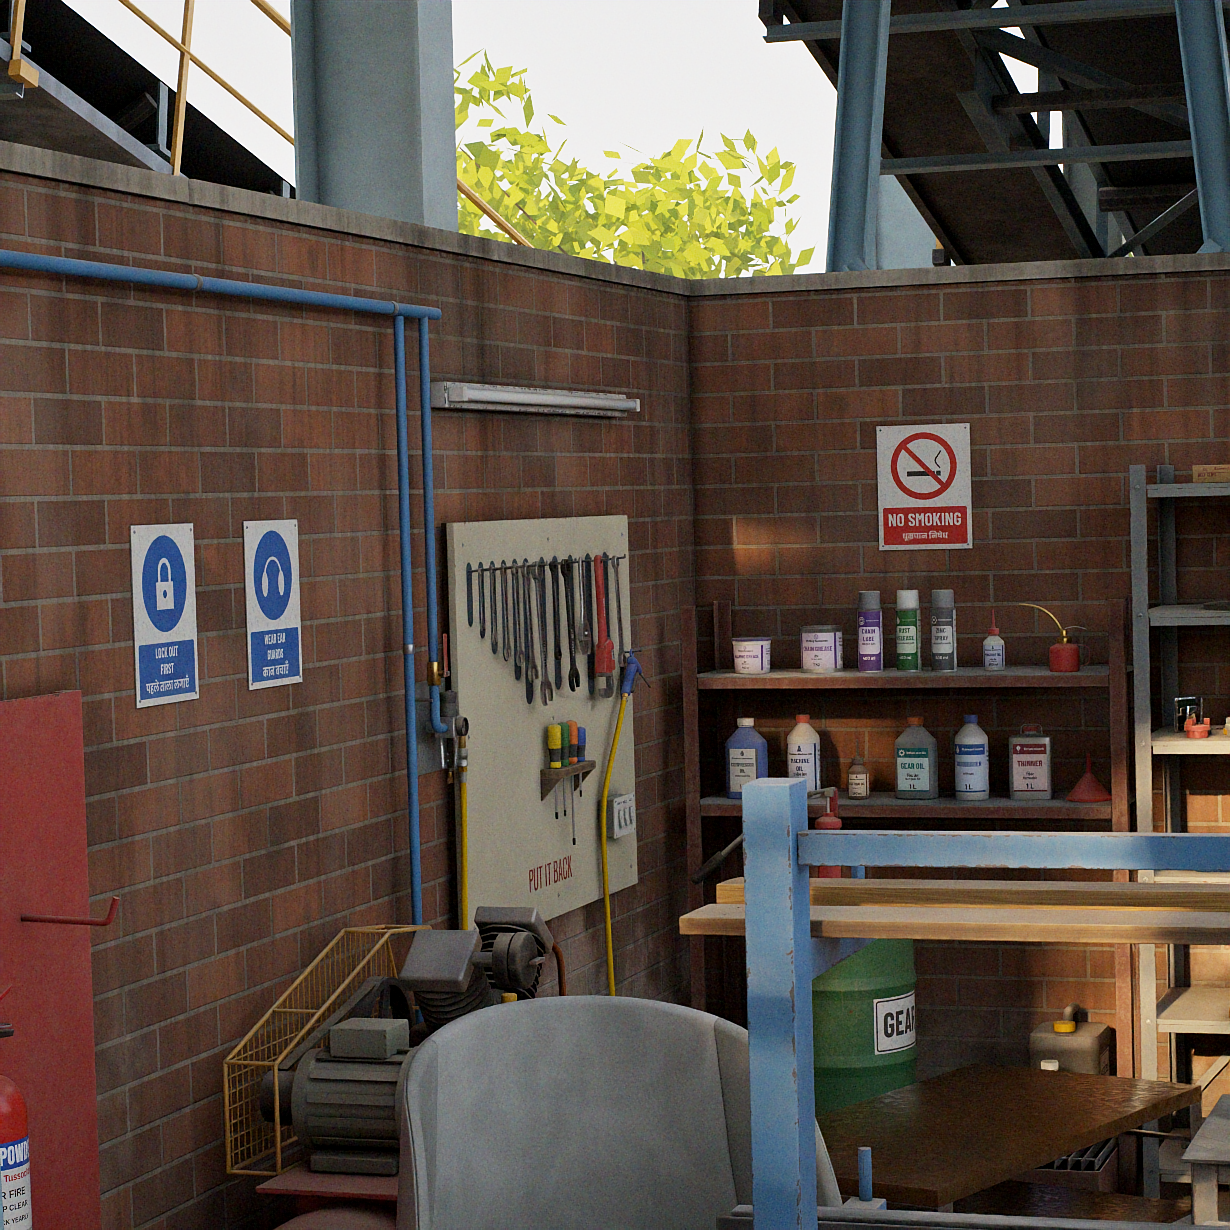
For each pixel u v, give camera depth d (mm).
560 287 7318
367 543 6176
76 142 11822
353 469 6114
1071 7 9494
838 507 8199
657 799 7990
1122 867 3423
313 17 9189
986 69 10076
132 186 5189
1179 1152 7658
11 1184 4395
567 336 7362
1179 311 7875
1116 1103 6738
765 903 3537
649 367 7977
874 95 8761
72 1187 4901
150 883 5250
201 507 5459
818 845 3539
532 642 6872
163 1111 5282
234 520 5588
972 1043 8148
